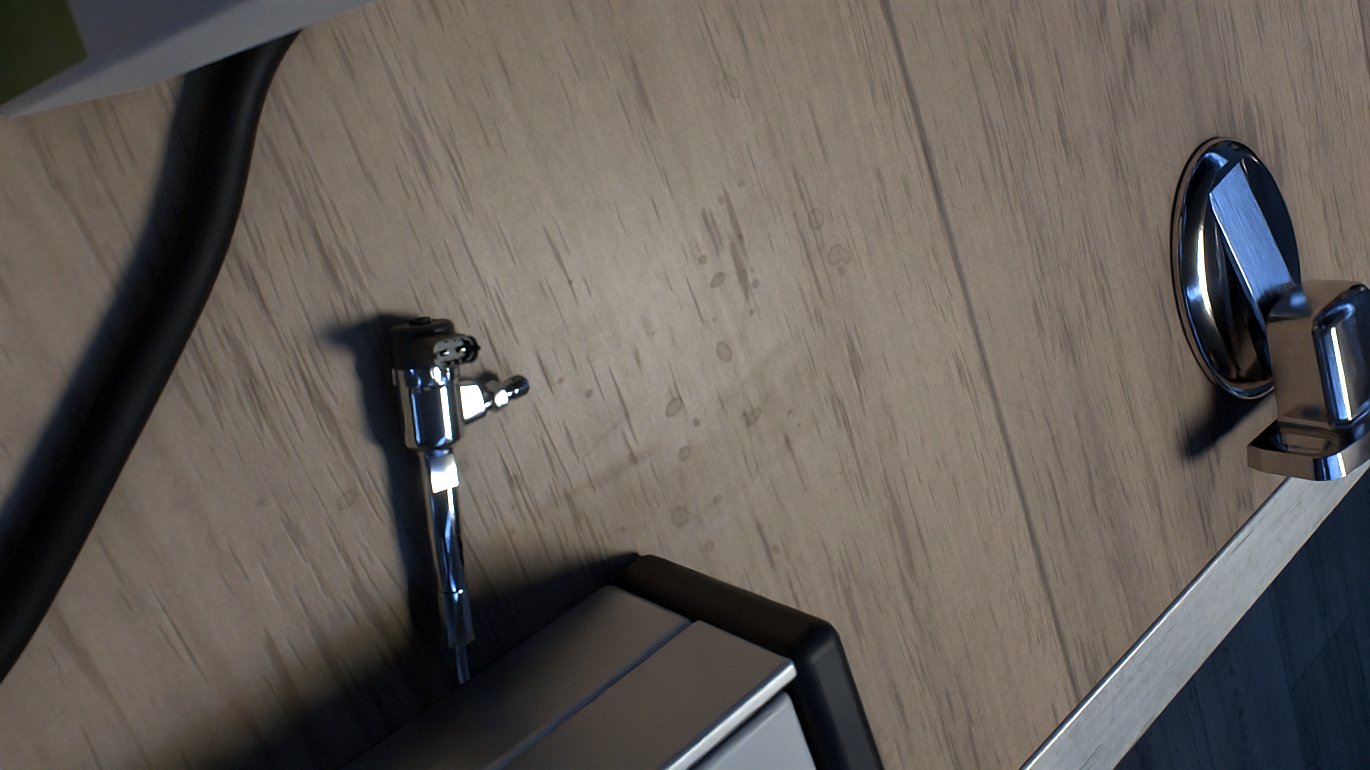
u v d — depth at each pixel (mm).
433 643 163
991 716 240
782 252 201
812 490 207
